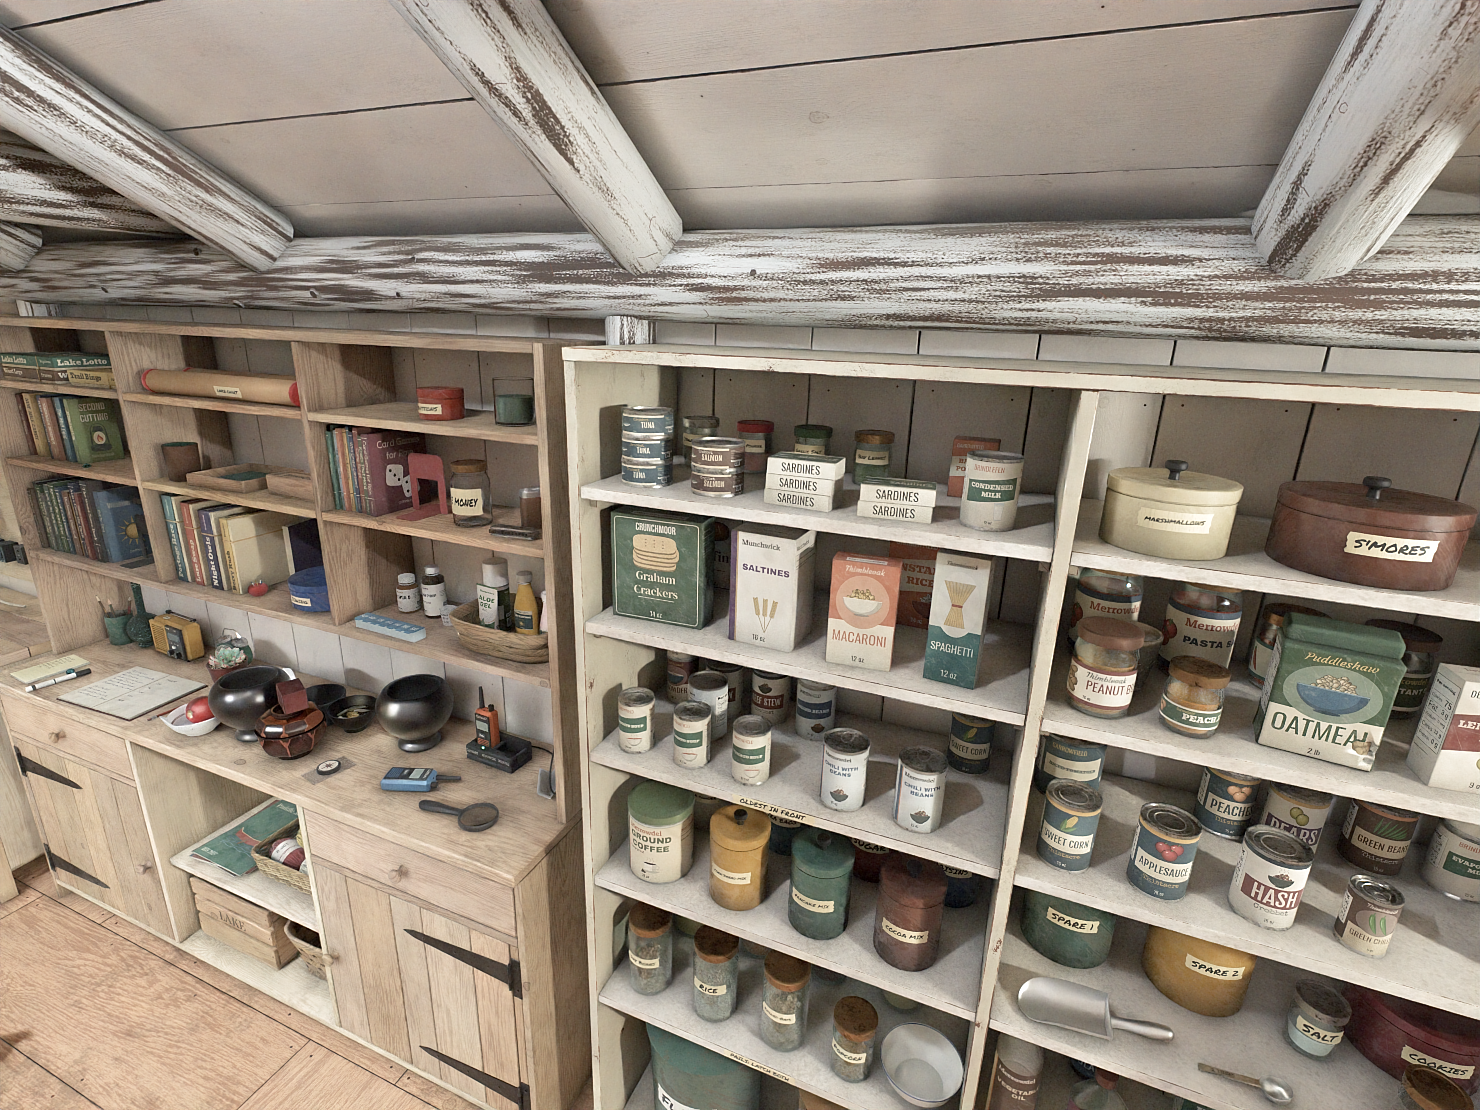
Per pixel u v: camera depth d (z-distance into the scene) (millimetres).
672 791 1444
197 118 1338
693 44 940
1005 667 1142
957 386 1258
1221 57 809
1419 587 811
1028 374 883
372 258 1509
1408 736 978
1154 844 1016
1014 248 1057
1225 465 1135
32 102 1203
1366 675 866
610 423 1251
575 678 1522
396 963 1692
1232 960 1134
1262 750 934
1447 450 1027
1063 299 1046
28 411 2058
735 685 1456
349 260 1535
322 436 1590
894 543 1258
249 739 1824
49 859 2288
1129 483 918
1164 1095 1348
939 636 1070
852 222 1242
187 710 1842
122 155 1324
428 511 1640
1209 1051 1115
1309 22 751
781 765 1319
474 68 865
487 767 1757
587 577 1253
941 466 1304
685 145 1136
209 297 1753
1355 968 930
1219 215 1048
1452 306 891
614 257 1250
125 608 2404
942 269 1092
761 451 1316
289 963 2055
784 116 1033
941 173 1081
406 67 1092
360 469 1579
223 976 2099
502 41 848
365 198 1500
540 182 1316
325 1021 1895
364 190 1470
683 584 1231
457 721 1951
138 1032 1930
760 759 1246
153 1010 1991
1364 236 843
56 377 1912
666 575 1237
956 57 879
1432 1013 1073
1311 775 886
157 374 1755
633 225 1167
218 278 1701
